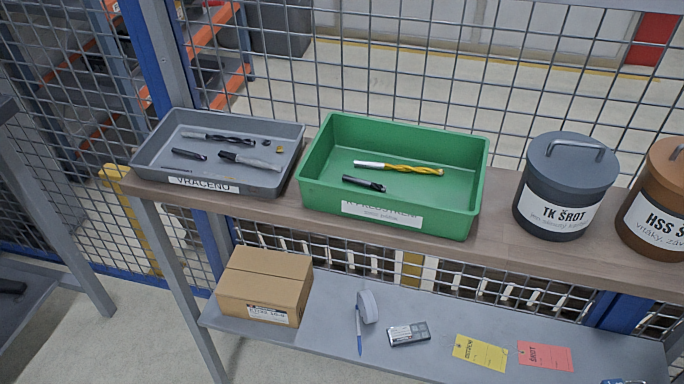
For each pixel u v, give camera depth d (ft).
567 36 2.481
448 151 2.852
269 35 9.352
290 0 8.707
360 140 2.991
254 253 4.074
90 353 5.381
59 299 5.874
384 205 2.489
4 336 4.815
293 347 3.864
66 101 6.097
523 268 2.467
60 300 5.864
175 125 3.209
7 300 5.105
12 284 5.113
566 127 8.020
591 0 2.184
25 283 5.163
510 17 9.115
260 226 5.330
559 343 3.819
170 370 5.229
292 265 3.981
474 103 8.532
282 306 3.742
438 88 8.875
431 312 4.029
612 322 3.828
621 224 2.506
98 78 6.251
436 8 9.360
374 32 9.993
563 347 3.792
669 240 2.310
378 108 8.477
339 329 3.935
